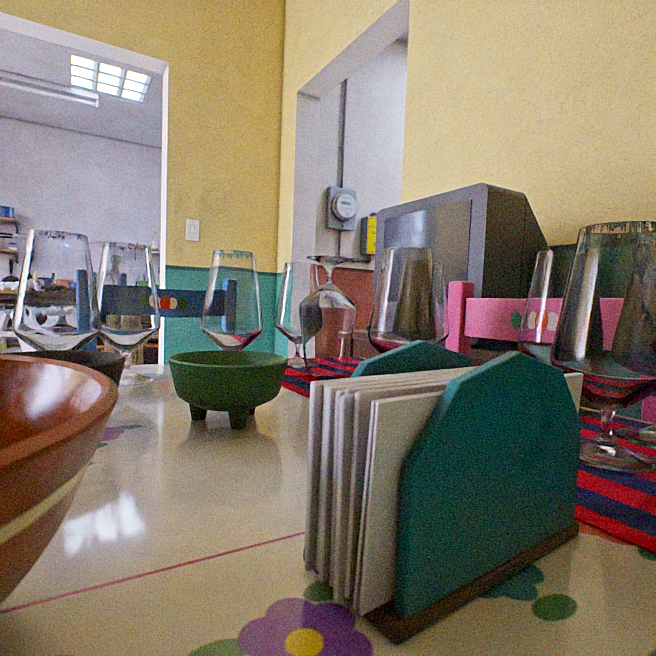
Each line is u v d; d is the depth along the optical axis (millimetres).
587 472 328
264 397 404
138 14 2184
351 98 2836
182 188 2349
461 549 174
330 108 2764
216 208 2448
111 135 4999
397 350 223
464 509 174
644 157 949
